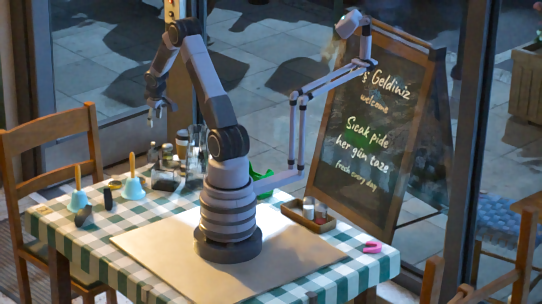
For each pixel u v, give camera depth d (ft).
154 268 11.030
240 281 10.862
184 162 13.100
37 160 17.504
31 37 16.620
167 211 12.108
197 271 11.001
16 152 13.151
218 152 10.819
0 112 17.442
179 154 13.062
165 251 11.317
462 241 11.607
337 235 11.748
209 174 11.013
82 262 11.477
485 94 10.944
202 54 11.089
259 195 12.340
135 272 11.018
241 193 10.961
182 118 14.461
